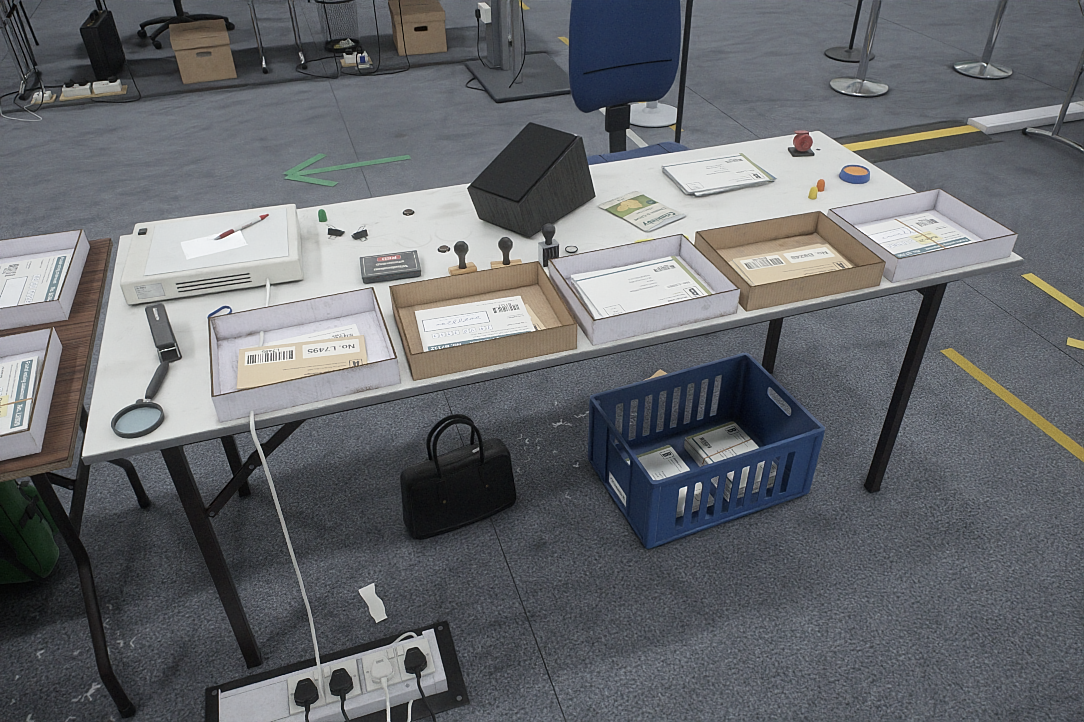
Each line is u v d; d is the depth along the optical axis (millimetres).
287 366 1435
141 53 5521
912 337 1941
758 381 2310
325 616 1933
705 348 2768
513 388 2608
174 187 3831
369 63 5197
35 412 1304
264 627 1911
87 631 1908
